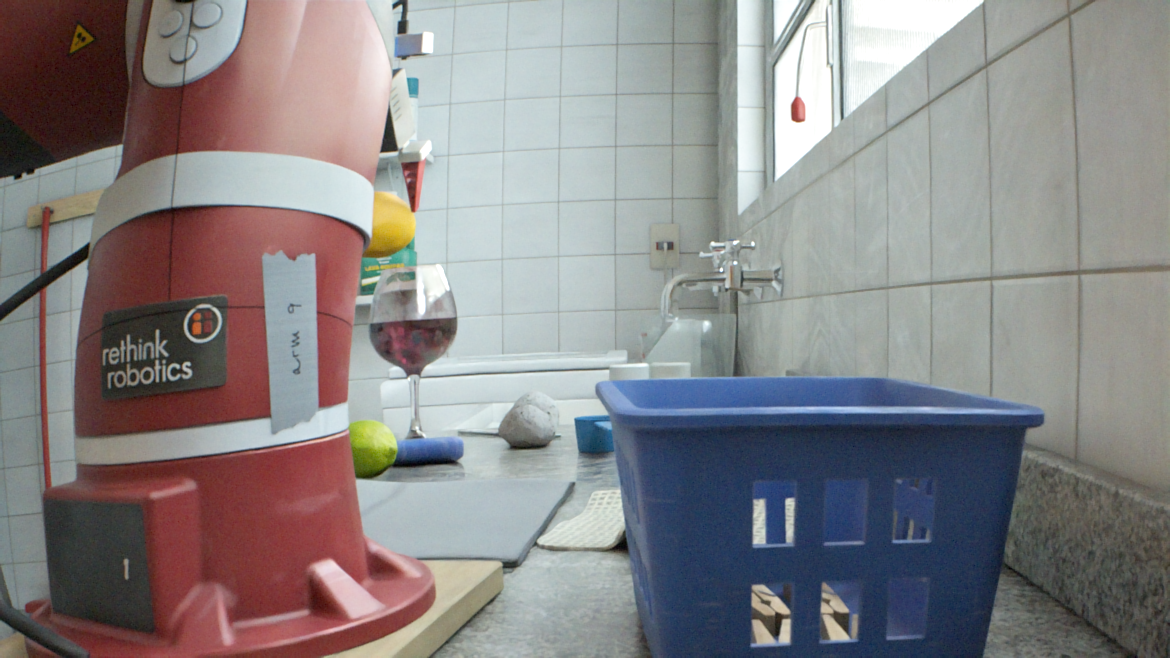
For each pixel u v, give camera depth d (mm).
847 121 1101
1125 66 451
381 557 489
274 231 396
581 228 2754
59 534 406
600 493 808
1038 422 368
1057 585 549
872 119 986
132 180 370
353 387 2796
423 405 2164
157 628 385
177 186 368
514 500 828
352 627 418
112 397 380
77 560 403
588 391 2194
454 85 2607
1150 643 442
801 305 1475
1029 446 614
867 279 1058
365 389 2801
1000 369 684
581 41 2613
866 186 1034
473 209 2708
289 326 408
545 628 508
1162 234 443
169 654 376
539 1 2566
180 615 391
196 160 370
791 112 1470
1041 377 613
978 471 371
